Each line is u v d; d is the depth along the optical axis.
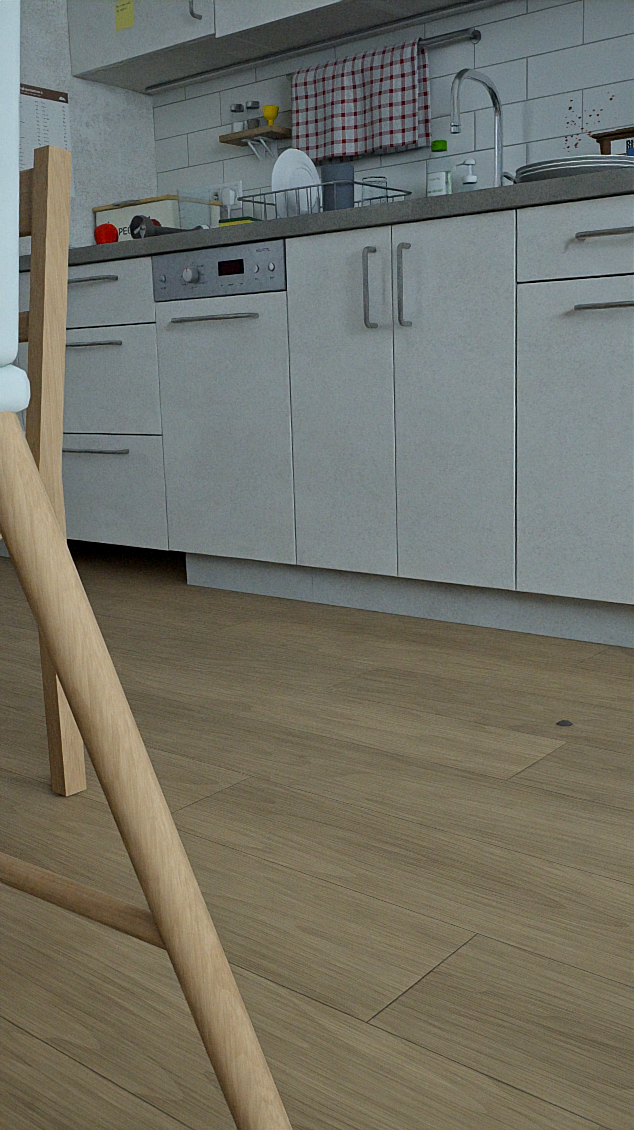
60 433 1.433
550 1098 0.861
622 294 2.017
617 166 2.068
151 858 0.602
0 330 0.540
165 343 2.795
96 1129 0.841
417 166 2.923
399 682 1.998
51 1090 0.889
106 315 2.919
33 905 1.200
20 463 0.565
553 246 2.087
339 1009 0.988
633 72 2.523
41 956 1.094
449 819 1.392
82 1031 0.967
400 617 2.511
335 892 1.208
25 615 2.652
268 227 2.494
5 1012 1.000
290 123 3.165
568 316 2.091
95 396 3.001
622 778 1.510
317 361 2.493
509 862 1.268
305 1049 0.932
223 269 2.624
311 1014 0.982
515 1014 0.973
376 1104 0.860
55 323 1.411
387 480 2.424
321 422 2.515
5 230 0.530
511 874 1.238
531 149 2.711
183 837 1.363
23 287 3.122
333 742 1.690
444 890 1.205
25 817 1.440
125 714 0.596
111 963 1.077
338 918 1.151
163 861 0.604
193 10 2.869
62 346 1.422
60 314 1.415
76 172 3.292
